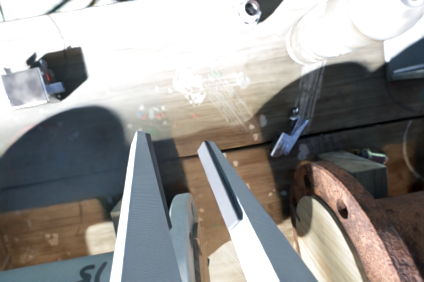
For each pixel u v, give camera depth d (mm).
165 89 337
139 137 71
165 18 323
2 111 333
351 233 197
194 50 331
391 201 251
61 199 354
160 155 352
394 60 336
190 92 339
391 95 352
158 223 52
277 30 331
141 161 64
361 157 314
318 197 250
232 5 324
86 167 349
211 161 81
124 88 335
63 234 365
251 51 334
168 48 329
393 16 177
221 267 384
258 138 354
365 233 178
